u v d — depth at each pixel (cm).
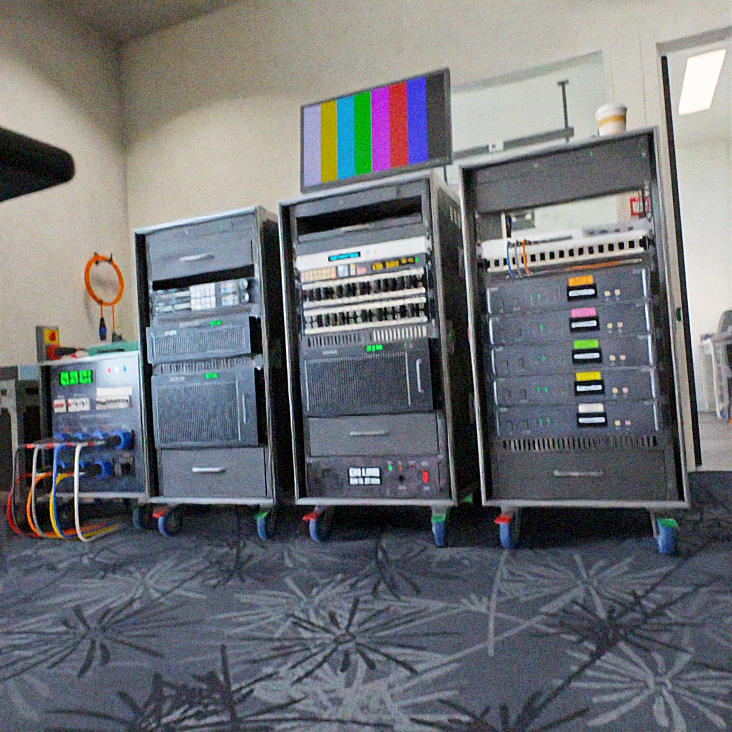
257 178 394.2
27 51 368.7
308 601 148.3
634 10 311.0
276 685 106.5
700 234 708.7
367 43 366.1
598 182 174.0
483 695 98.4
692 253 711.6
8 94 354.9
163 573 181.0
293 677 109.1
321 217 213.6
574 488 175.5
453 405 191.2
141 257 234.9
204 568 183.4
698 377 708.1
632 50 311.2
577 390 175.3
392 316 196.9
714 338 521.7
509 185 183.4
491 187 185.4
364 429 200.1
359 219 219.8
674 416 179.9
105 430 253.0
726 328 547.2
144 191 428.8
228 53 403.4
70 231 387.7
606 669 104.4
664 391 167.1
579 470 175.0
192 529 240.1
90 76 412.1
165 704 102.4
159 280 234.4
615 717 89.7
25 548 226.1
